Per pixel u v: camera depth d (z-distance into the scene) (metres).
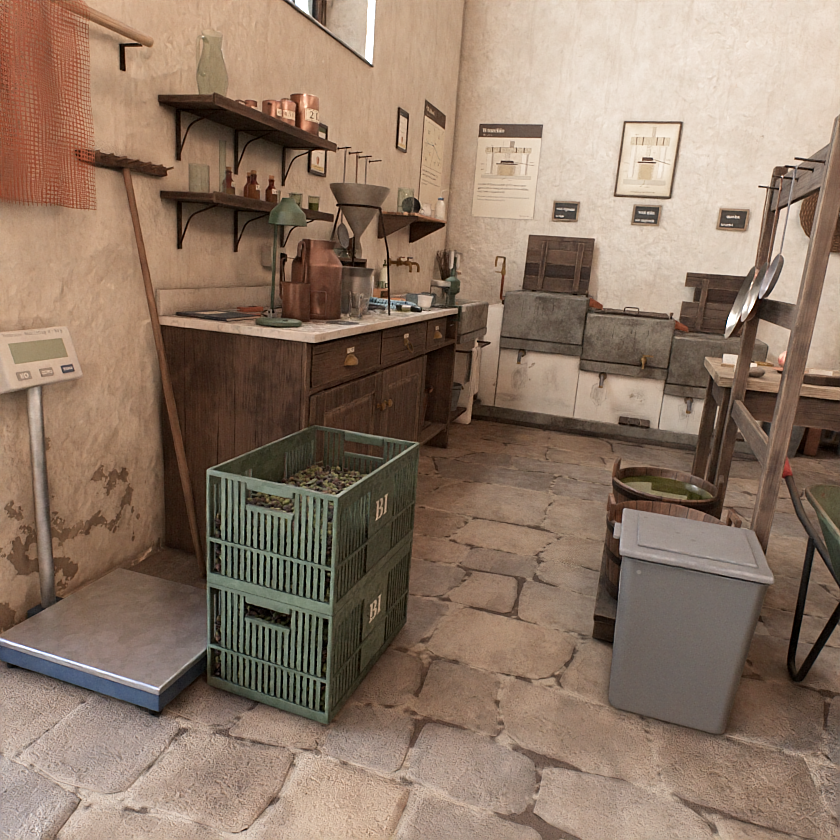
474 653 1.988
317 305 2.549
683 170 4.827
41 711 1.616
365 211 2.792
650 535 1.730
